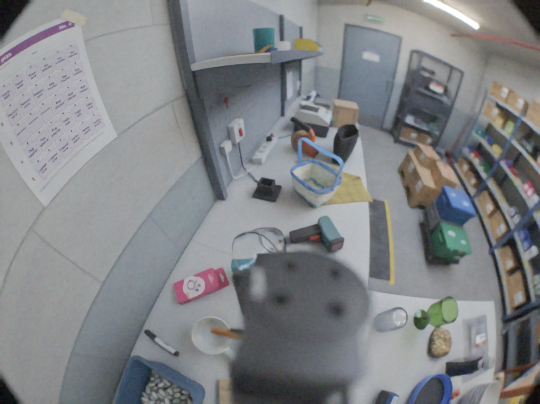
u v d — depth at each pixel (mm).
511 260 809
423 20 1203
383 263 1419
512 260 795
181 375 316
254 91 806
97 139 231
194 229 652
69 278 198
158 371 259
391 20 1524
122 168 313
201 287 492
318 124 1049
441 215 1277
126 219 351
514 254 825
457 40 1078
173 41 297
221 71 362
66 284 189
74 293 206
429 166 1730
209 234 650
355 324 54
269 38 440
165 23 242
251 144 954
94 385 171
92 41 121
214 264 570
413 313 408
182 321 440
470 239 1431
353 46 2213
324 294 69
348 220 669
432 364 275
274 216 696
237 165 857
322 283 75
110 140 262
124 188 331
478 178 1888
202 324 417
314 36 2080
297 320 56
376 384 289
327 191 625
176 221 543
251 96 793
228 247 613
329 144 1049
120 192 322
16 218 87
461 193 1210
